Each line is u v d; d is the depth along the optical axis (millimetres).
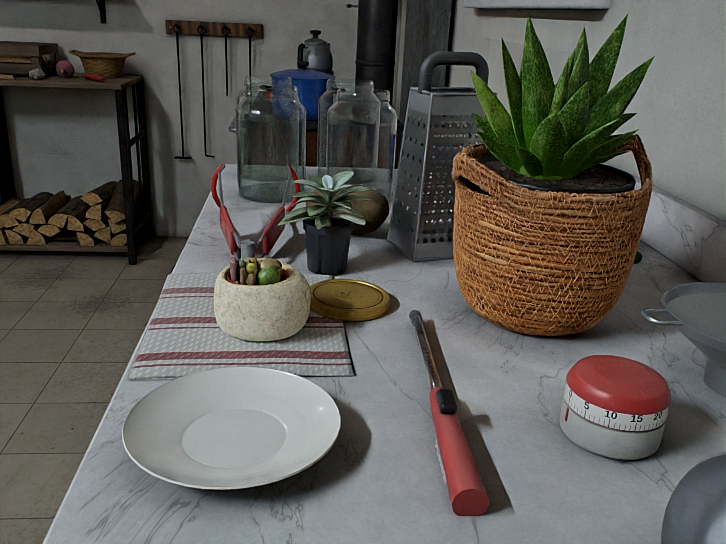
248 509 397
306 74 2231
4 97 3223
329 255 737
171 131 3343
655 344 625
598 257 572
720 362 525
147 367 538
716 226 756
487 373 560
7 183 3336
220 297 580
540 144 574
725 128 774
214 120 3341
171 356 556
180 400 479
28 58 2933
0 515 1593
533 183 588
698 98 827
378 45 2204
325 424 455
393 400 515
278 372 510
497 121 610
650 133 938
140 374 528
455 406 466
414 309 675
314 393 488
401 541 378
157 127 3331
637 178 960
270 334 577
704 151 814
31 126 3281
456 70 2092
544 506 411
